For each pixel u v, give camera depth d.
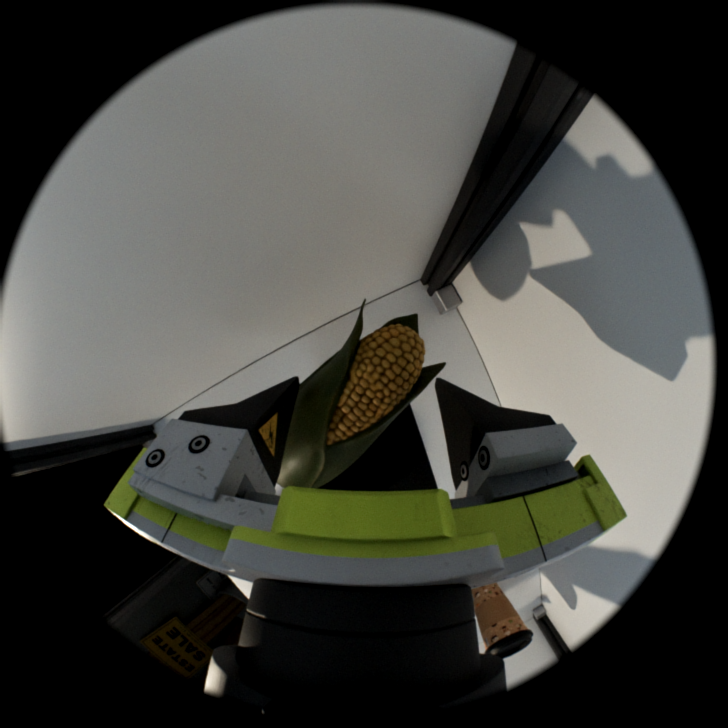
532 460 0.058
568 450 0.057
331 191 0.099
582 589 0.116
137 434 0.303
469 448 0.078
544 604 0.232
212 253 0.100
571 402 0.145
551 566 0.212
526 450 0.058
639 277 0.053
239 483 0.062
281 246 0.125
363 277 0.227
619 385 0.088
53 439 0.122
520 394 0.231
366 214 0.129
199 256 0.096
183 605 0.599
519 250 0.140
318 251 0.149
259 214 0.093
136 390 0.185
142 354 0.139
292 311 0.228
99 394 0.138
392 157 0.087
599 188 0.051
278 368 0.325
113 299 0.077
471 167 0.104
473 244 0.180
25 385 0.051
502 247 0.157
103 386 0.134
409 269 0.258
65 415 0.115
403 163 0.093
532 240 0.121
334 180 0.092
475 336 0.291
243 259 0.119
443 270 0.230
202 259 0.099
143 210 0.052
